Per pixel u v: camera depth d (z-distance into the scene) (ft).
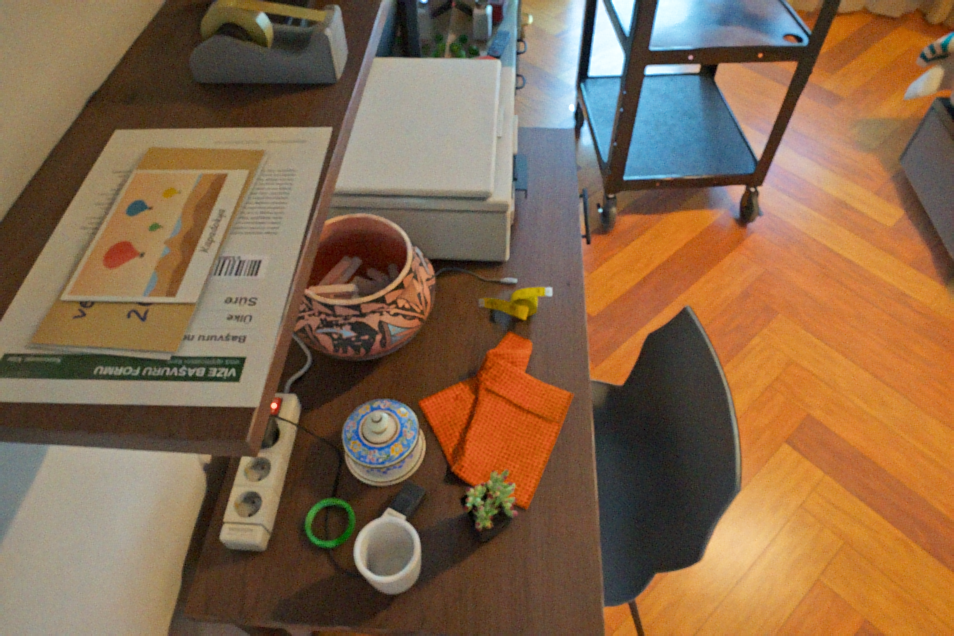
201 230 1.639
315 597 2.702
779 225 7.555
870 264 7.155
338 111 1.983
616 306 6.816
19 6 1.730
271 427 2.963
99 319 1.468
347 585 2.733
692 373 3.462
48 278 1.564
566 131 4.697
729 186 7.995
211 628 3.112
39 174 1.819
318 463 3.088
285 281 1.547
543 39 10.256
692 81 8.338
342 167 3.591
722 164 7.271
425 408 3.259
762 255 7.255
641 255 7.272
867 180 8.056
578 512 2.923
